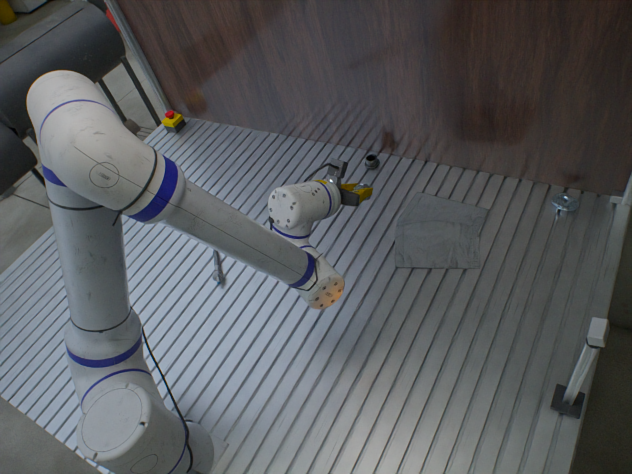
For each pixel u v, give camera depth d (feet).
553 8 3.629
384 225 4.960
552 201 4.672
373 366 3.969
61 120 2.136
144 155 2.262
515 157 4.818
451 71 4.459
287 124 6.190
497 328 3.975
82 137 2.073
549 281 4.135
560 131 4.360
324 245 4.954
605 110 4.010
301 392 3.953
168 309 4.835
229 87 6.214
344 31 4.715
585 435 5.663
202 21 5.571
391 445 3.531
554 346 3.758
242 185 5.876
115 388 3.208
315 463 3.599
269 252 3.063
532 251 4.372
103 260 2.885
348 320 4.308
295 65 5.366
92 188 2.146
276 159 6.072
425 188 5.238
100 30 9.213
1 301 5.435
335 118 5.677
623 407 5.772
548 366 3.665
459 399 3.644
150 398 3.138
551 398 3.506
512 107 4.422
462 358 3.851
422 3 4.112
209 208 2.639
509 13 3.817
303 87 5.559
